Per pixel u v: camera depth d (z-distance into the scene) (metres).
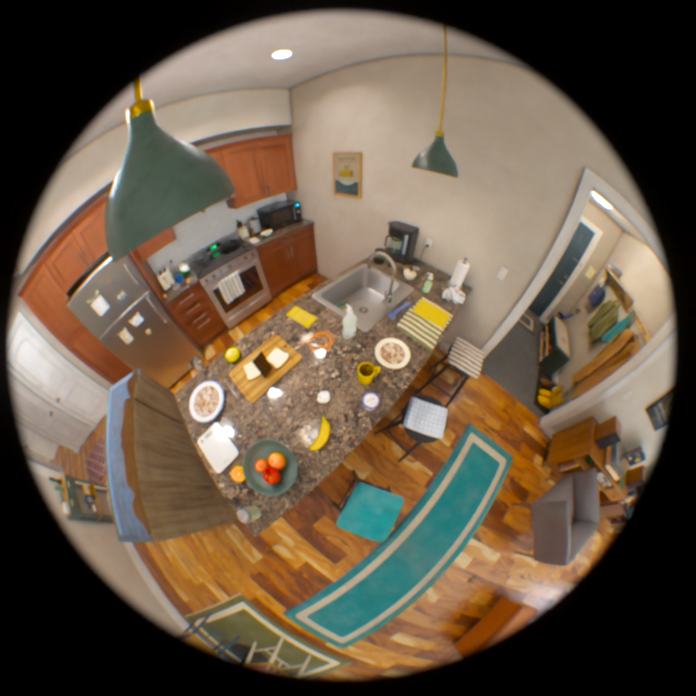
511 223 0.861
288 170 1.801
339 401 0.920
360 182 1.482
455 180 0.949
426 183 1.121
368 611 0.585
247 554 0.925
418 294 1.377
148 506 0.427
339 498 1.315
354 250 2.214
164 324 1.465
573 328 1.654
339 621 0.509
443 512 1.155
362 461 1.506
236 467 0.689
